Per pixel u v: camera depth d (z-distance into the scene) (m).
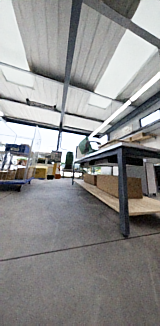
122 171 0.606
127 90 2.691
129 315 0.237
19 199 0.998
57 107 3.676
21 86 2.799
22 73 2.492
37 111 4.009
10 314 0.225
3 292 0.263
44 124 5.028
